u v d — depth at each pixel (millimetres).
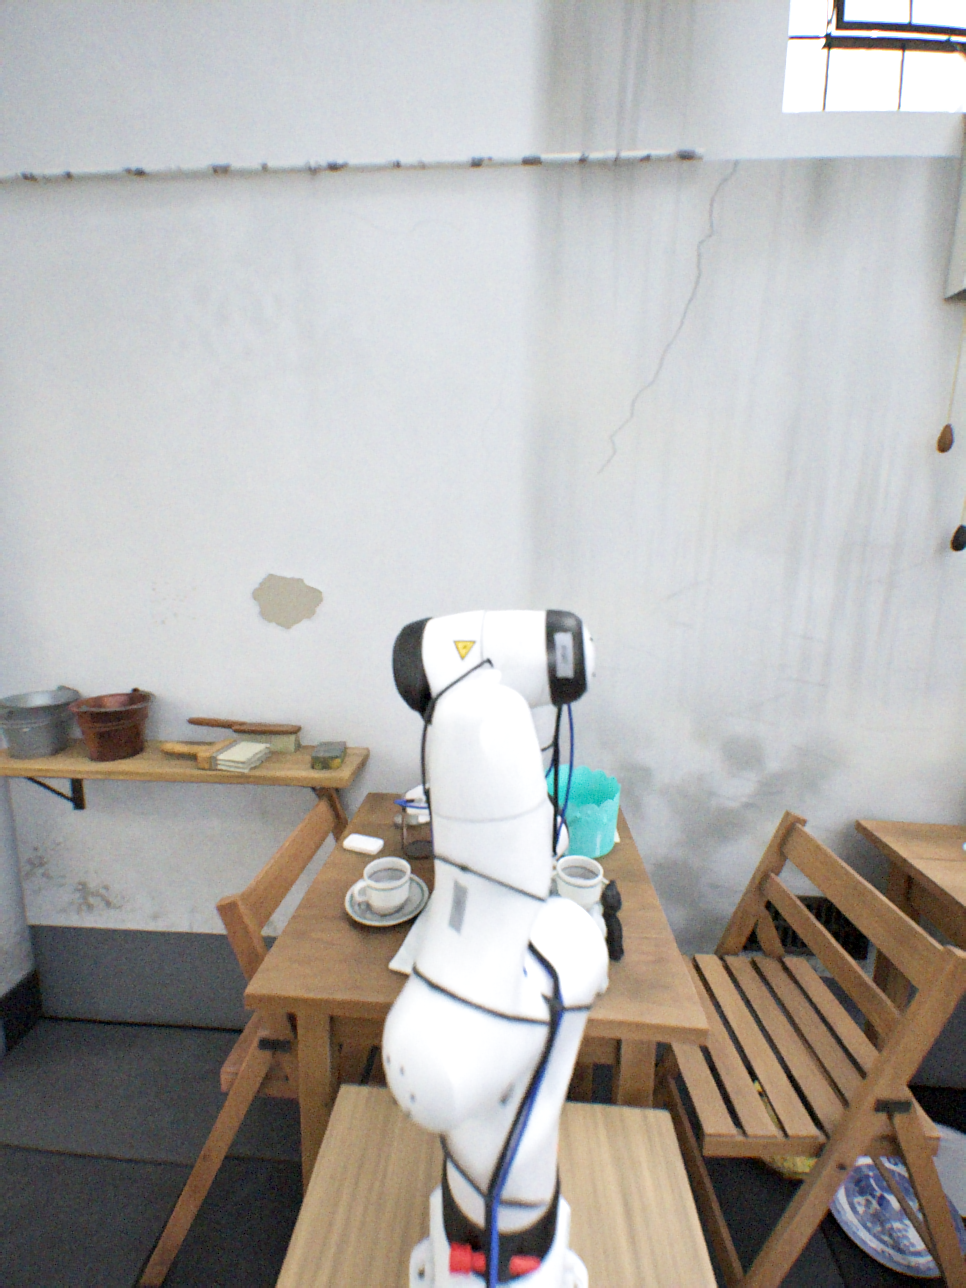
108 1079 1418
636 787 1345
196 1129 1301
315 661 1347
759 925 1215
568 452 1215
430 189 1143
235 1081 919
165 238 1198
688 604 1256
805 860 1105
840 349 1141
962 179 1066
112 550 1333
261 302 1207
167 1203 1155
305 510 1281
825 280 1121
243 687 1373
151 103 1152
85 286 1228
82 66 1148
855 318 1129
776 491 1199
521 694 541
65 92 1160
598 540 1244
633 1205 655
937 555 1199
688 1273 593
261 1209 1148
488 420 1215
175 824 1456
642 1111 762
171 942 1523
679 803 1344
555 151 1115
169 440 1275
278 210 1171
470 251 1158
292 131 1143
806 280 1123
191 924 1507
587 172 1117
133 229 1199
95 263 1218
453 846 475
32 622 1381
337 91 1124
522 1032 466
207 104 1145
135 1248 1077
